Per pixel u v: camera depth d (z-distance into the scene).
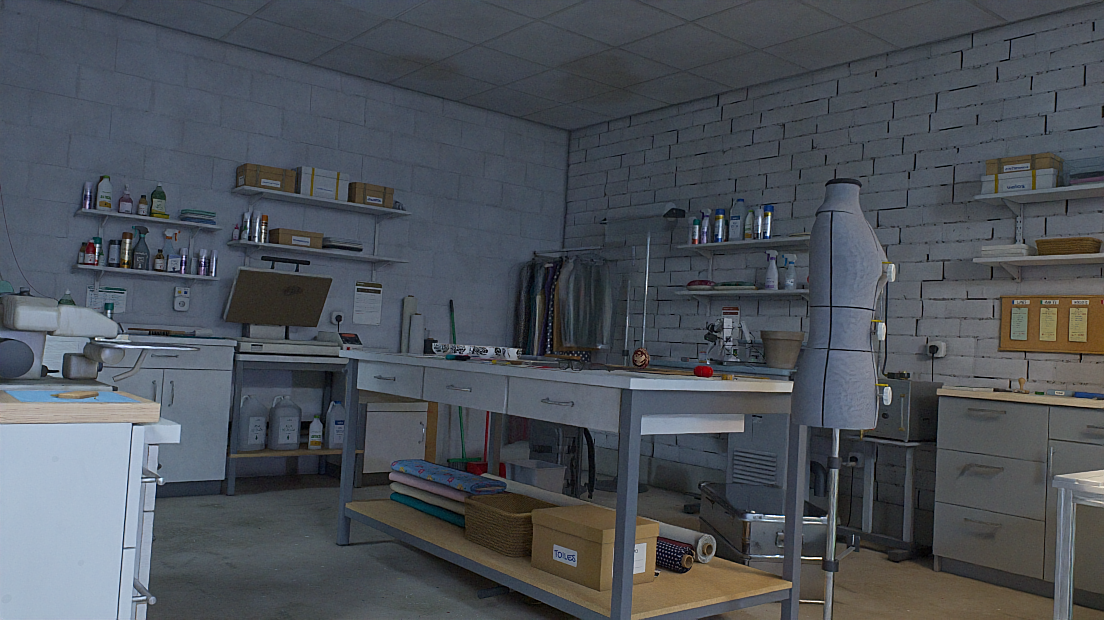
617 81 5.949
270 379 5.802
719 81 5.819
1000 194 4.305
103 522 1.293
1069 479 2.354
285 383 5.865
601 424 2.700
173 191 5.418
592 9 4.702
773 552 3.516
